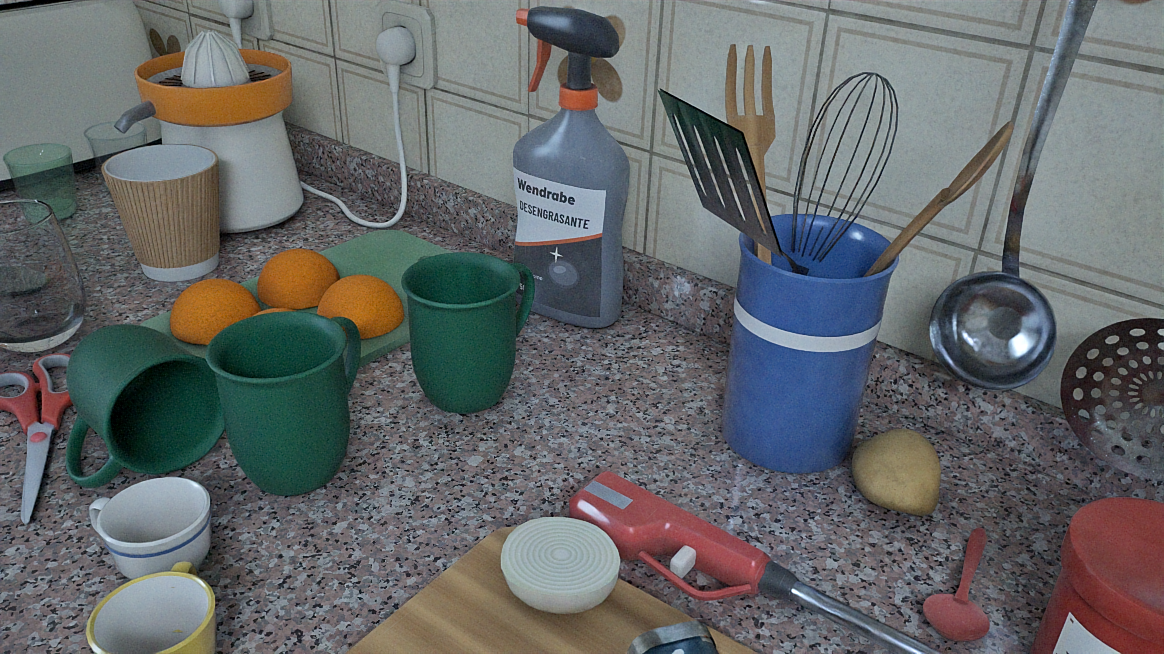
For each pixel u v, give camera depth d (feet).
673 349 2.855
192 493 2.002
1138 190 2.085
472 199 3.364
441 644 1.807
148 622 1.795
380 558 2.068
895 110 2.357
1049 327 2.180
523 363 2.758
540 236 2.863
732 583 2.000
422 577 2.024
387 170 3.602
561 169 2.707
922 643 1.839
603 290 2.863
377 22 3.377
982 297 2.272
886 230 2.493
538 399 2.605
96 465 2.299
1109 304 2.213
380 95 3.564
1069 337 2.300
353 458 2.358
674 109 1.830
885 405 2.619
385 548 2.094
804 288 2.102
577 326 2.951
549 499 2.253
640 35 2.742
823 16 2.381
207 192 3.012
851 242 2.350
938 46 2.234
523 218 2.885
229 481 2.267
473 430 2.474
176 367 2.468
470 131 3.334
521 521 2.185
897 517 2.243
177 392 2.465
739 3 2.510
